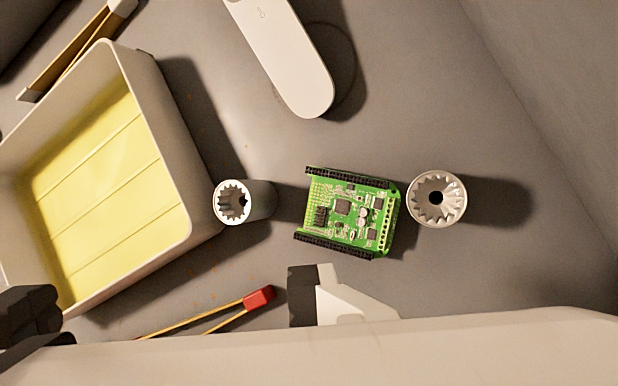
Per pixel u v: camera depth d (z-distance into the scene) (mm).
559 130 166
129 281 291
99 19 308
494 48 190
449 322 55
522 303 204
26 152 339
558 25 120
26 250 345
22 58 369
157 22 297
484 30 190
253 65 264
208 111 282
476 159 209
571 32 115
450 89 213
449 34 211
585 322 52
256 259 272
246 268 276
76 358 51
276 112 259
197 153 280
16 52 364
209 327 293
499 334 51
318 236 237
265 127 263
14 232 344
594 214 180
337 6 237
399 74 224
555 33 124
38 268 347
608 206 159
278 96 257
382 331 54
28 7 327
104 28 306
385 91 228
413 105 221
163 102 274
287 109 255
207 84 281
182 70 290
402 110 224
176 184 239
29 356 53
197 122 287
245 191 225
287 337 54
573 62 123
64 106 305
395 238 230
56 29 346
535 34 139
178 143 264
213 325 291
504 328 52
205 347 52
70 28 339
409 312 229
